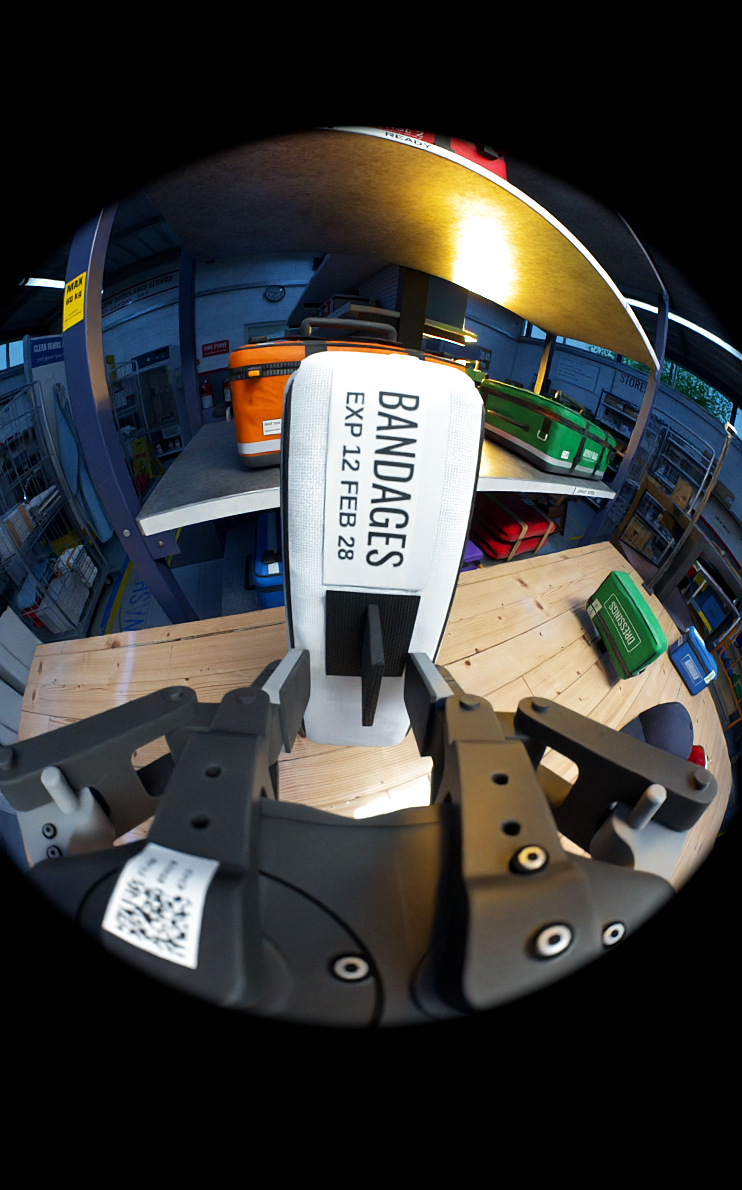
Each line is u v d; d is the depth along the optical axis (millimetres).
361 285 752
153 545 300
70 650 285
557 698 318
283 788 234
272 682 67
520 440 539
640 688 302
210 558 1533
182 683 306
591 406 2512
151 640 344
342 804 227
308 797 230
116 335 1403
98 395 139
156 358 1801
